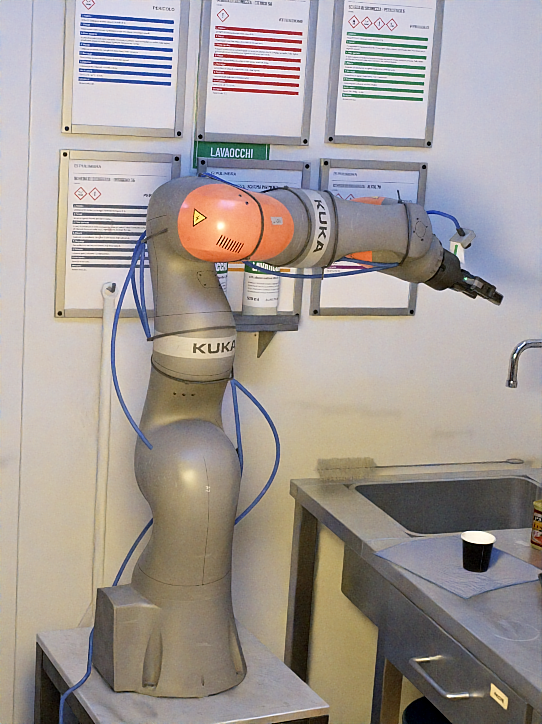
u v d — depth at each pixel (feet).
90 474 9.321
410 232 7.906
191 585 7.548
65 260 8.902
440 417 10.139
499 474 10.084
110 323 8.986
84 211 8.888
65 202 8.819
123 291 7.507
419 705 9.936
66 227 8.857
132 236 9.031
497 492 10.028
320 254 7.724
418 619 7.814
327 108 9.300
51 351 9.045
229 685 7.703
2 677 9.425
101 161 8.855
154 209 7.402
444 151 9.684
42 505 9.254
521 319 10.190
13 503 9.183
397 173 9.569
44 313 8.974
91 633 7.890
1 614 9.324
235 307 9.381
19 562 9.287
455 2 9.468
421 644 7.782
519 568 8.167
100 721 7.254
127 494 9.442
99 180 8.877
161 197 7.363
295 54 9.135
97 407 9.235
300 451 9.814
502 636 7.171
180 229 7.198
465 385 10.152
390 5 9.285
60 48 8.642
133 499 9.465
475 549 8.015
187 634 7.586
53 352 9.051
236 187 7.267
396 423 10.026
